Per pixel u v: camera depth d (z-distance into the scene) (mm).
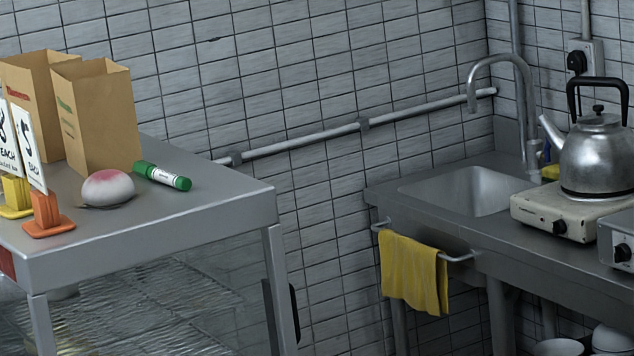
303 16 3410
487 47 3693
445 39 3624
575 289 2945
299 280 3546
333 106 3499
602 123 3055
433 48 3611
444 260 3292
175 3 3242
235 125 3376
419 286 3356
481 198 3655
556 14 3423
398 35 3552
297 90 3440
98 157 2101
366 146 3568
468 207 3663
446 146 3689
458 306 3807
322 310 3597
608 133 3048
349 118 3528
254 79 3378
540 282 3046
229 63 3337
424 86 3619
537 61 3530
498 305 3239
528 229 3141
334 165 3532
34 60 2326
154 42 3235
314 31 3433
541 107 3562
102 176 1971
